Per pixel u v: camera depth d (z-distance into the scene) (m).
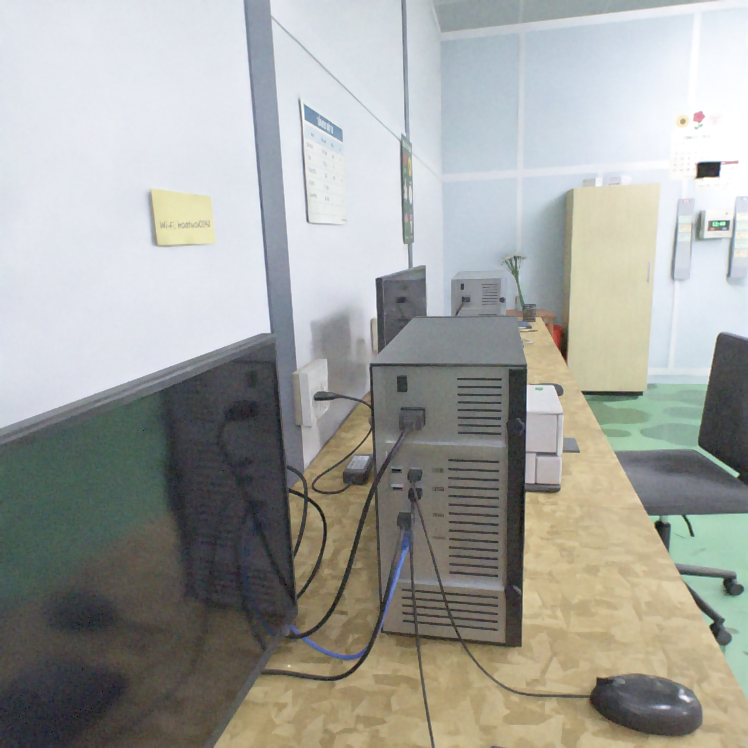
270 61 1.111
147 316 0.735
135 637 0.379
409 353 0.723
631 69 4.307
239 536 0.511
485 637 0.729
